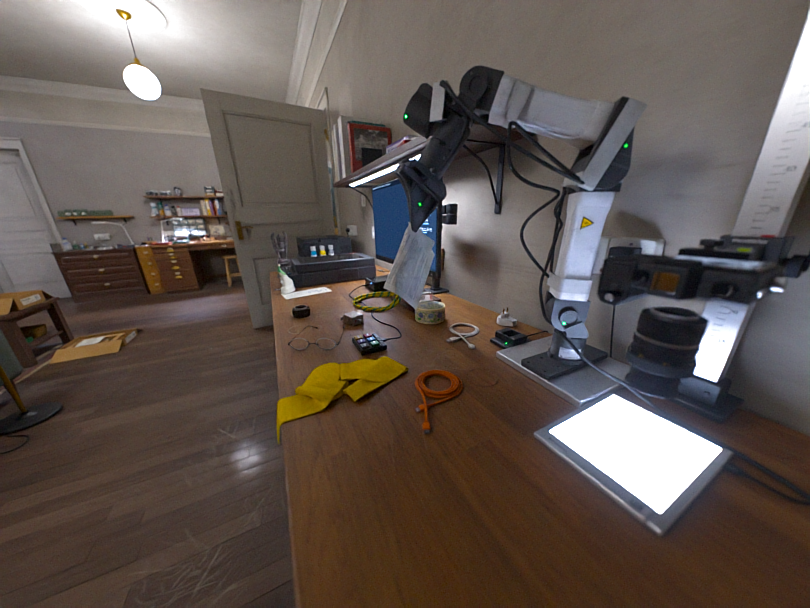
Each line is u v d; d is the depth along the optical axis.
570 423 0.414
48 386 1.841
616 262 0.331
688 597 0.229
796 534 0.270
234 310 3.344
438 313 0.829
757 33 0.391
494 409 0.462
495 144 0.803
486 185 0.918
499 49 0.783
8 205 3.630
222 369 2.004
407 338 0.744
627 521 0.288
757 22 0.389
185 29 2.561
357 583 0.245
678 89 0.474
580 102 0.416
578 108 0.419
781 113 0.336
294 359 0.647
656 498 0.301
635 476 0.327
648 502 0.297
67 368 2.072
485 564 0.256
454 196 1.079
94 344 2.327
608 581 0.241
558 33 0.634
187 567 0.849
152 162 4.079
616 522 0.287
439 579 0.246
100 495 1.083
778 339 0.421
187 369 2.016
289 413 0.462
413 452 0.382
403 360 0.629
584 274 0.493
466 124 0.453
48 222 3.838
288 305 1.063
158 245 3.922
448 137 0.471
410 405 0.478
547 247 0.754
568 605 0.227
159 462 1.230
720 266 0.259
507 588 0.239
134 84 2.365
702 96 0.450
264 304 2.730
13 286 3.857
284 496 1.065
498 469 0.352
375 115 1.610
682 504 0.294
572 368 0.536
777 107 0.338
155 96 2.506
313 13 2.309
